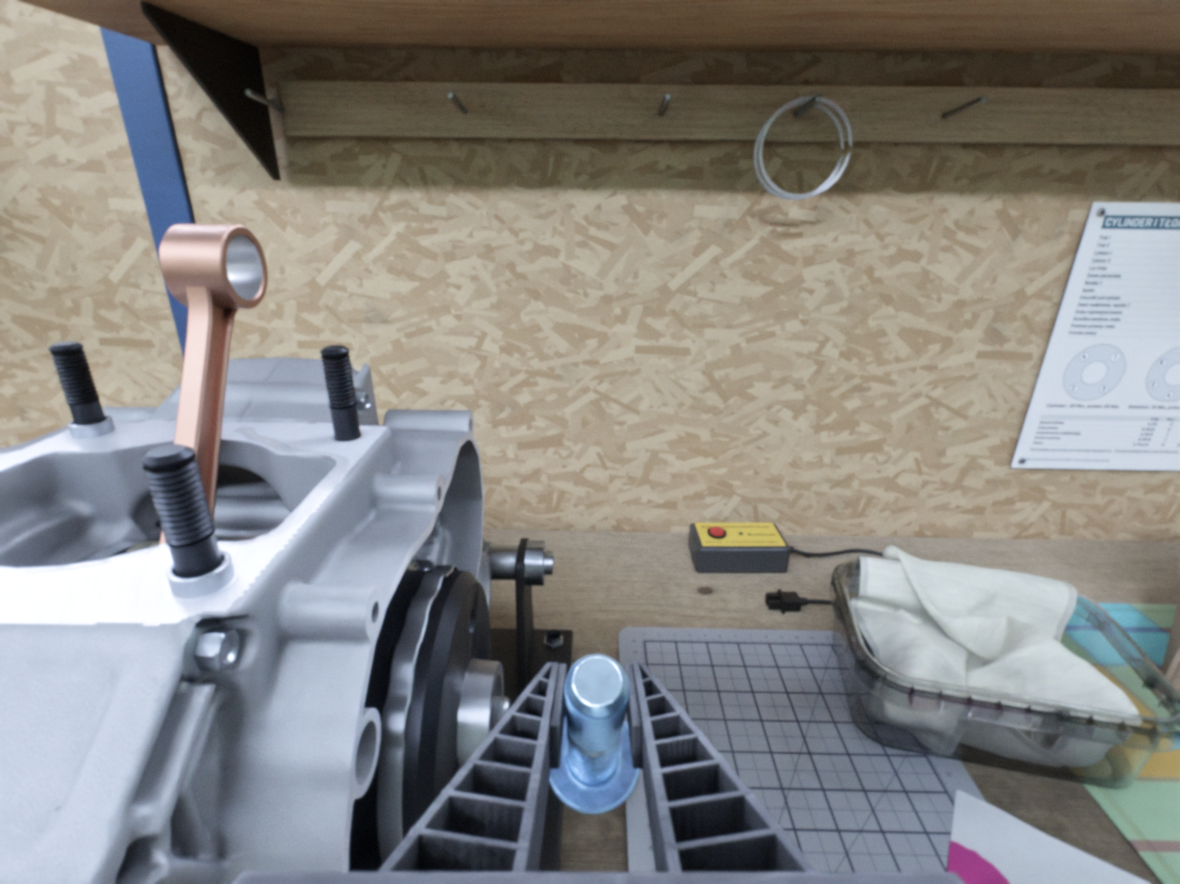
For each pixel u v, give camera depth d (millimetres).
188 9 379
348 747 141
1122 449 602
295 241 546
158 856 118
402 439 247
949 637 456
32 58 494
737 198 525
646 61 487
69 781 112
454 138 511
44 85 501
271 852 137
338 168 521
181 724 124
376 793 165
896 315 562
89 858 104
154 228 539
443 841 85
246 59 467
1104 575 584
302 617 148
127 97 500
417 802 165
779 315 563
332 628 149
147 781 118
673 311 564
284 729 143
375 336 578
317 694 146
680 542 630
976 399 592
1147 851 339
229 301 213
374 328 575
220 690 139
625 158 514
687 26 406
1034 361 576
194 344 209
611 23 400
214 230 208
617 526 654
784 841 83
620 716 127
